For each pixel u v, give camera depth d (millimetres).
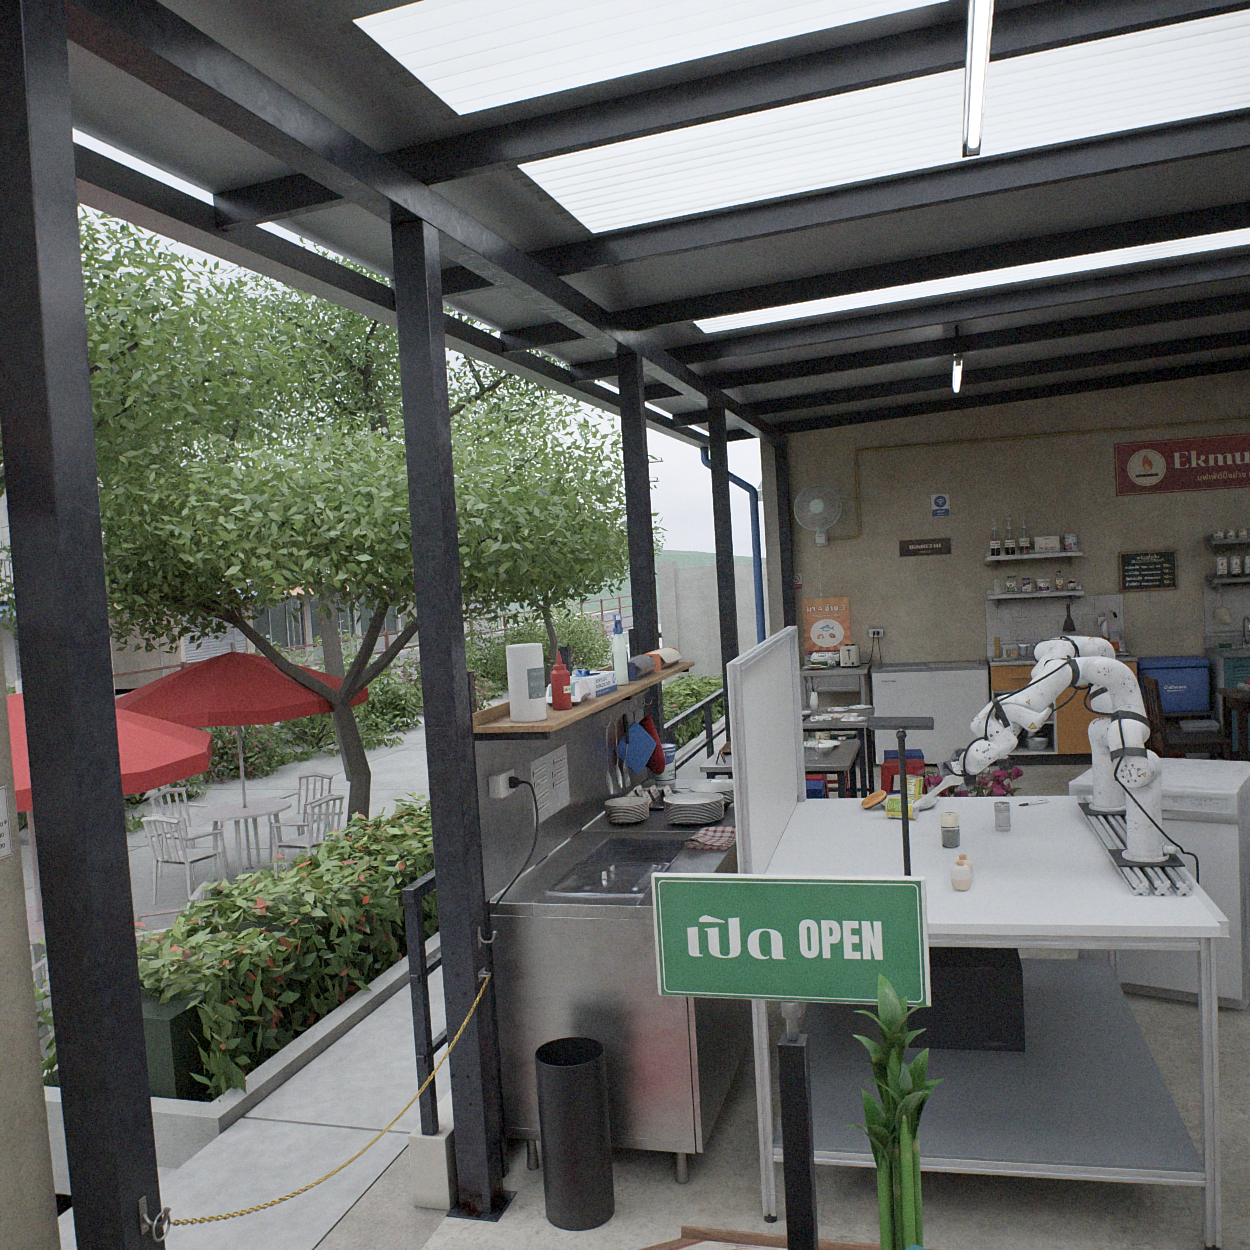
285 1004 4569
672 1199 3304
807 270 5006
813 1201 1291
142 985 4451
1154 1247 2916
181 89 2221
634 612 5411
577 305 4473
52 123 1809
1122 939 2878
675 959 1322
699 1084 3316
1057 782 8715
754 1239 1635
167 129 2873
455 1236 3178
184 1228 3294
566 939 3393
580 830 4338
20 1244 1801
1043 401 9767
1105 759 3883
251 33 2449
